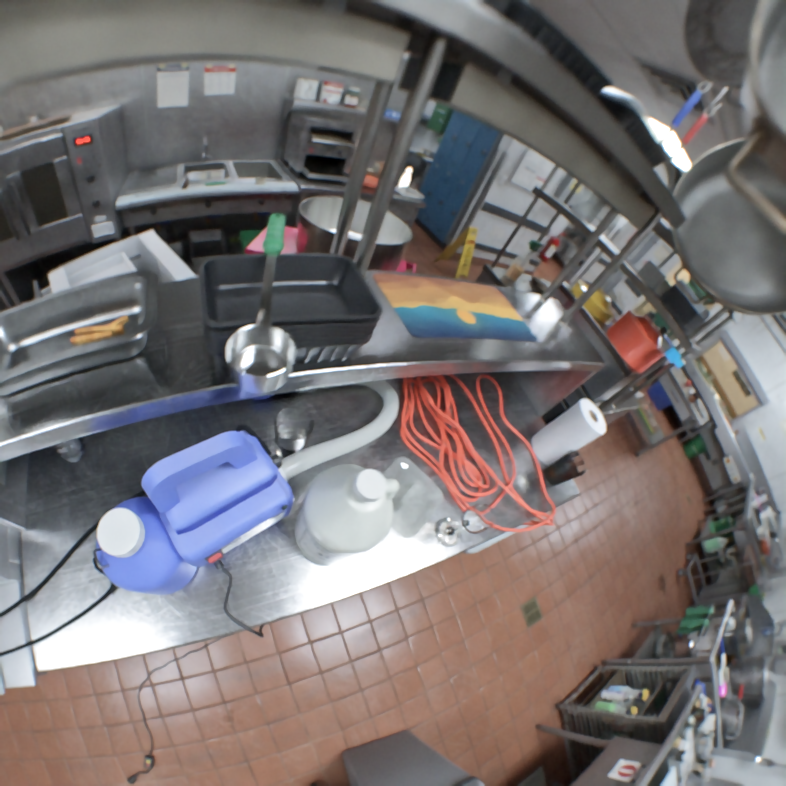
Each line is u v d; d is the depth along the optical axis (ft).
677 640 6.223
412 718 4.434
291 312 1.360
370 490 1.385
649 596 6.600
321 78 3.733
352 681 4.518
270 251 1.244
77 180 2.912
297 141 4.496
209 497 1.445
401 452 2.694
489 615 5.405
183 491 1.426
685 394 6.439
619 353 3.285
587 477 7.540
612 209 1.439
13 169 2.051
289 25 0.342
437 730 4.406
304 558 2.188
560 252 14.383
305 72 3.525
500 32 0.320
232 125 4.425
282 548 2.181
